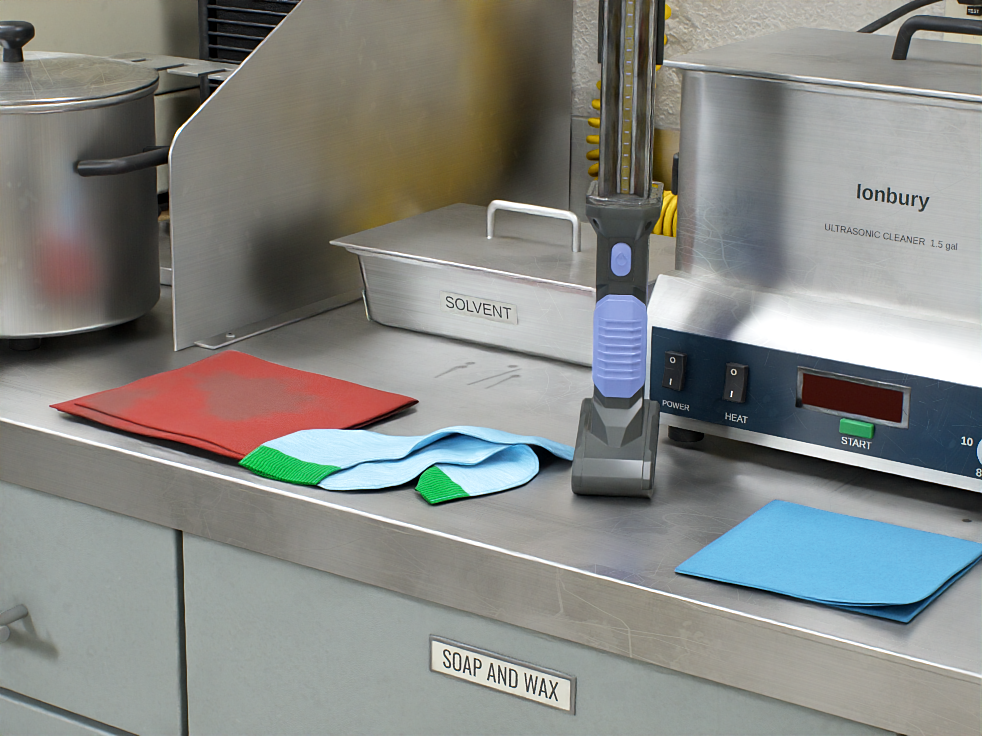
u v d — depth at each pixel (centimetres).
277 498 137.4
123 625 152.9
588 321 162.8
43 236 163.5
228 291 171.4
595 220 136.2
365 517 133.6
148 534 149.3
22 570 157.6
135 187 168.2
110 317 168.2
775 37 154.3
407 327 173.4
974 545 129.8
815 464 144.5
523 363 165.7
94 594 153.8
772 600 122.6
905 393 136.8
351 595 140.1
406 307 172.5
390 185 186.3
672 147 202.4
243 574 145.1
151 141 170.4
